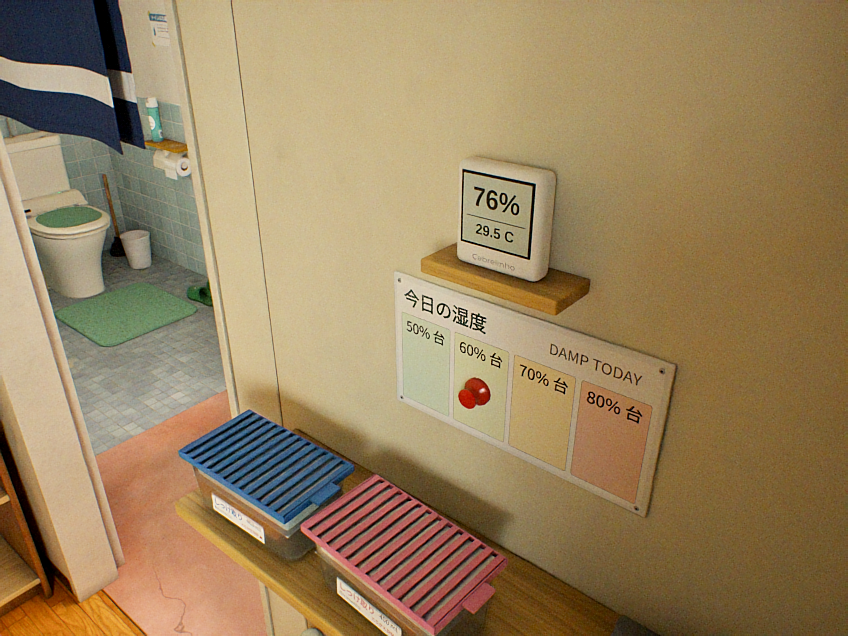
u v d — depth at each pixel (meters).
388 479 0.747
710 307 0.440
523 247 0.470
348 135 0.594
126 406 2.881
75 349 3.311
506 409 0.585
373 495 0.617
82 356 3.252
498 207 0.471
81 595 1.986
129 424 2.768
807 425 0.428
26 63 0.807
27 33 0.784
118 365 3.177
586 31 0.427
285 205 0.687
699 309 0.446
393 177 0.578
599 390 0.514
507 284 0.479
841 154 0.363
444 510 0.702
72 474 1.847
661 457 0.507
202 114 0.722
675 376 0.475
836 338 0.398
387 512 0.600
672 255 0.444
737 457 0.467
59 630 1.910
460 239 0.505
